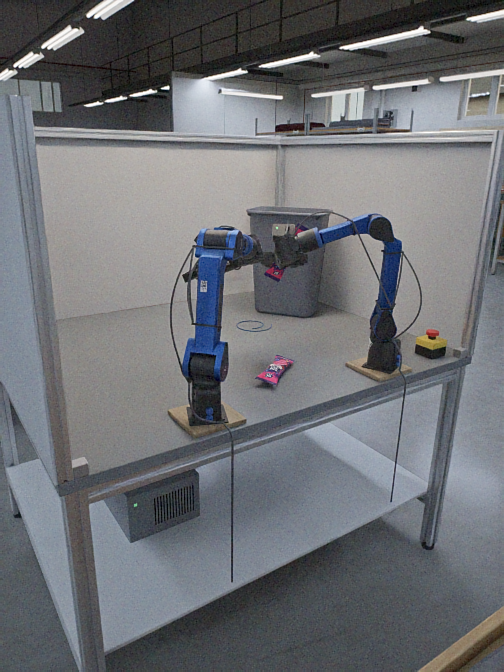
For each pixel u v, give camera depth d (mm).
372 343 1494
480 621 1604
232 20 14474
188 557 1519
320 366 1550
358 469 1963
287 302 2005
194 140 2012
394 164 1785
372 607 1647
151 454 1080
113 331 1825
